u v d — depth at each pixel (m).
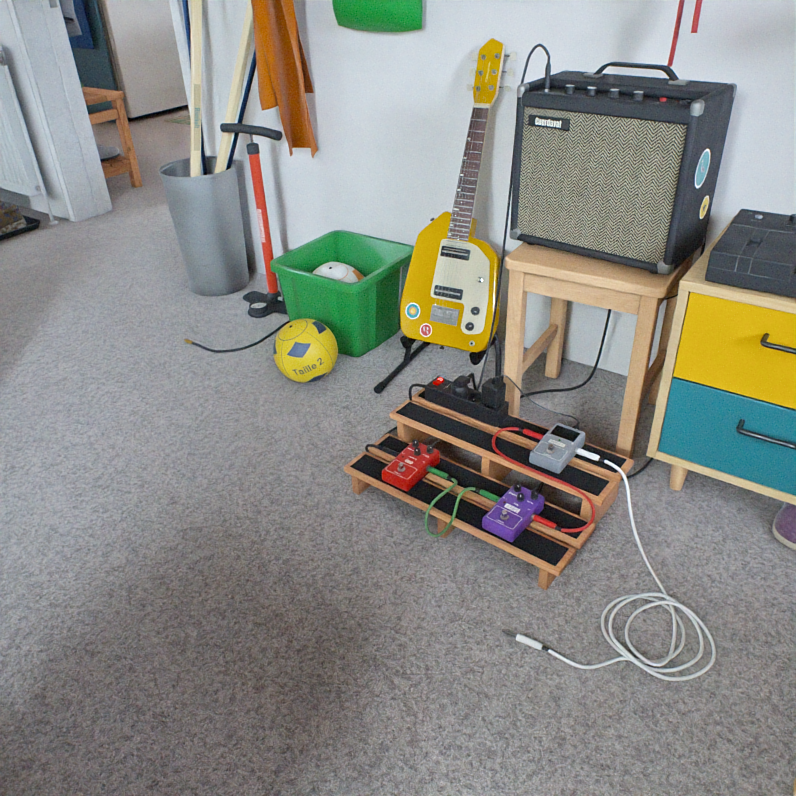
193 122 2.264
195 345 2.172
